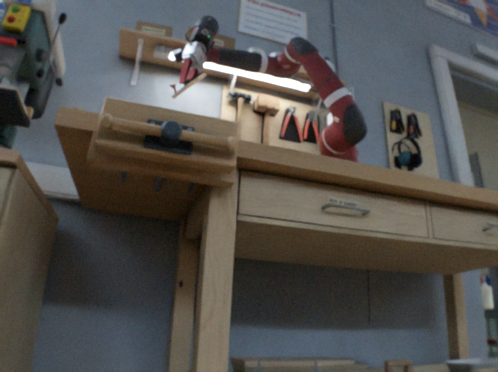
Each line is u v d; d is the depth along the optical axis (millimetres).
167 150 772
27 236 975
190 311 1297
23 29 1104
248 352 1478
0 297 801
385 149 2103
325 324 1624
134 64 1780
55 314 1299
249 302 1554
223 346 806
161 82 1793
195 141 767
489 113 3036
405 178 1070
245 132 1824
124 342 1344
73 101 1614
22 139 1481
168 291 1466
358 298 1720
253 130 1843
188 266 1352
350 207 1003
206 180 882
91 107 1633
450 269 1576
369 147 2068
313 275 1690
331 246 1173
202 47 1347
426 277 1887
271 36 2123
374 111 2182
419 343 1737
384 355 1657
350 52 2301
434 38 2688
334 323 1638
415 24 2668
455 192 1120
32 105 1325
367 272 1714
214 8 2073
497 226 1224
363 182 1040
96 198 1281
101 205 1356
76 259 1394
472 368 1169
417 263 1435
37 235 1081
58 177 1423
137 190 1181
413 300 1812
